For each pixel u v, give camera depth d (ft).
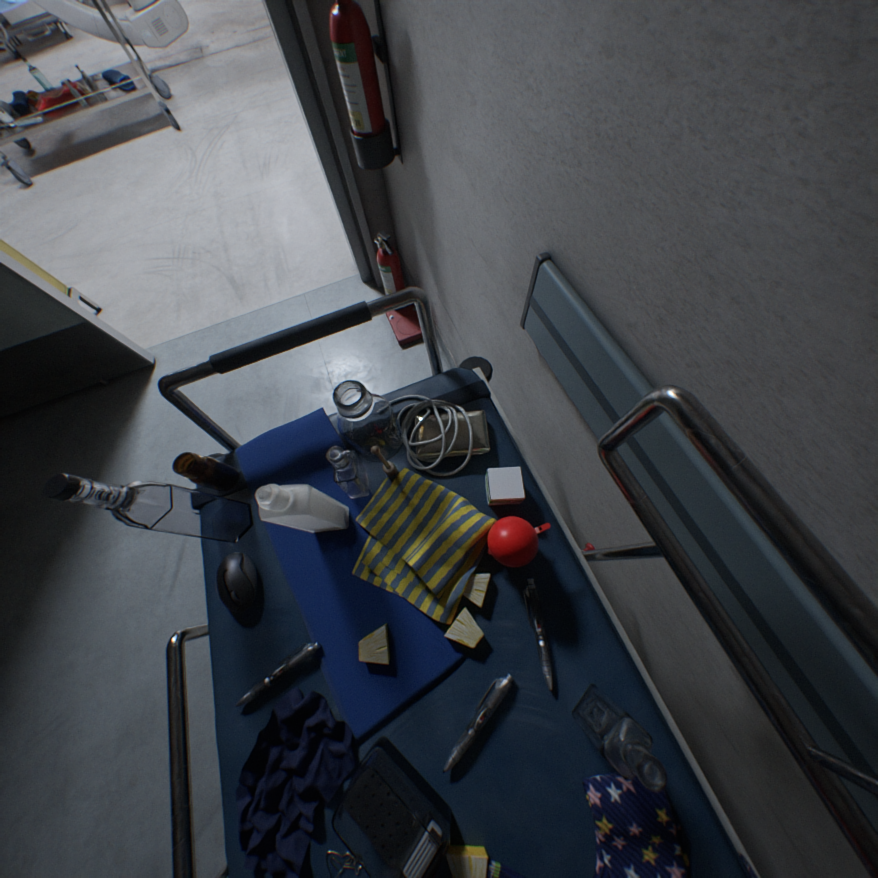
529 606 1.407
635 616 2.228
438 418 1.679
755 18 0.675
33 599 4.206
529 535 1.266
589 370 1.561
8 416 5.454
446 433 1.659
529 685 1.299
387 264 4.585
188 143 8.519
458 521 1.461
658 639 2.044
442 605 1.382
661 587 1.794
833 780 0.815
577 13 1.030
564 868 1.095
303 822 1.191
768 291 0.828
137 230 7.202
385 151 3.169
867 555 0.838
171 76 10.318
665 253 1.051
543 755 1.212
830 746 1.076
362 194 4.667
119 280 6.580
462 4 1.545
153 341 5.817
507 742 1.237
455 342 4.172
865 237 0.645
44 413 5.405
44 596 4.208
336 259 6.208
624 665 1.301
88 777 3.415
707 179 0.863
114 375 5.482
